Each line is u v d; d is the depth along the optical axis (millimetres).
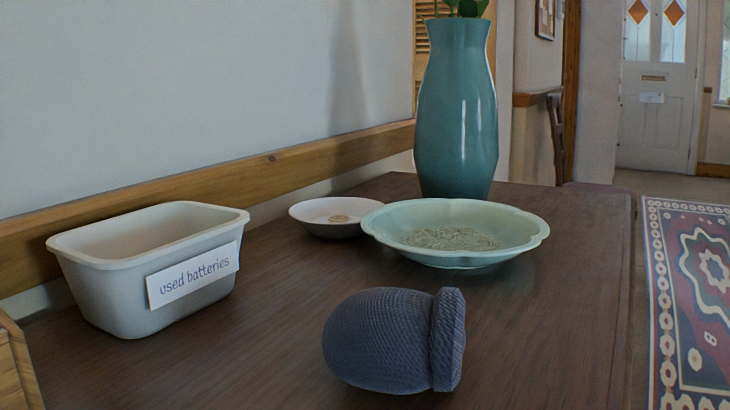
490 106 637
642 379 1617
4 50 329
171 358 314
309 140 701
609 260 470
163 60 466
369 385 266
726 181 4615
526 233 496
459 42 620
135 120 446
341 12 736
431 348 259
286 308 387
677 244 2902
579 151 4177
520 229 511
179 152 498
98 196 409
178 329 352
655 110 4970
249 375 299
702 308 2076
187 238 345
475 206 566
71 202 390
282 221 608
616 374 288
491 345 330
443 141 635
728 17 4464
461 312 267
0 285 335
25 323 363
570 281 426
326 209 604
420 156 663
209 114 529
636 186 4431
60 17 366
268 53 603
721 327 1895
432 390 284
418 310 270
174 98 484
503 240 505
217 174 526
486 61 640
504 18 1996
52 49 364
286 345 334
